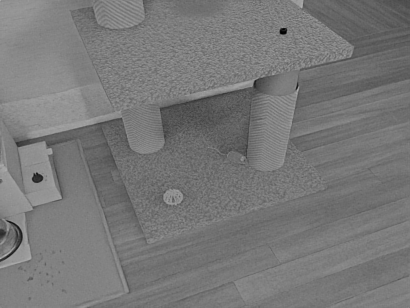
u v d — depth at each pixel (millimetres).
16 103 1041
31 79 1012
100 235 890
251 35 729
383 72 1303
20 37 924
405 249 851
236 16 781
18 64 971
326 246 861
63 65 1014
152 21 776
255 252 855
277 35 727
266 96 803
